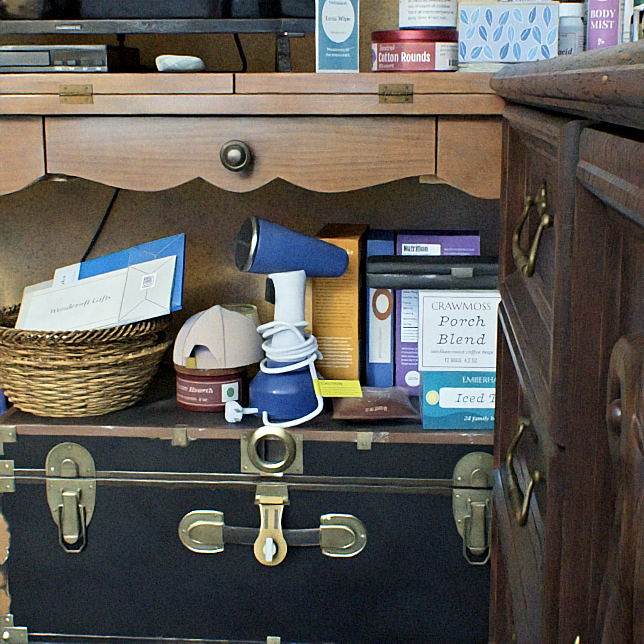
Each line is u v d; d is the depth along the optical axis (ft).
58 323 5.537
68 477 5.369
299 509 5.306
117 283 5.652
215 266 6.568
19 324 5.627
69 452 5.335
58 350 5.297
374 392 5.423
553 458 2.705
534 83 2.769
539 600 3.387
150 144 5.014
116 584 5.449
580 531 2.430
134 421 5.389
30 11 5.408
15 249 6.644
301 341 5.392
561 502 2.713
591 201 2.305
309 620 5.404
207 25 5.371
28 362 5.252
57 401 5.383
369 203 6.431
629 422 1.919
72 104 4.930
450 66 5.454
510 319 3.923
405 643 5.386
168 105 4.898
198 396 5.505
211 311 5.540
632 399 1.924
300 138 4.957
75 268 5.916
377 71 5.501
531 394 3.241
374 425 5.317
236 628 5.441
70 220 6.586
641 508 1.768
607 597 2.065
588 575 2.429
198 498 5.336
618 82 1.562
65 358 5.246
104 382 5.371
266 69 6.341
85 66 5.403
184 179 5.030
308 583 5.370
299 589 5.379
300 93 4.848
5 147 5.068
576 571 2.450
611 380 2.122
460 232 5.783
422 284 5.204
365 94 4.826
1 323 5.741
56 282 5.868
